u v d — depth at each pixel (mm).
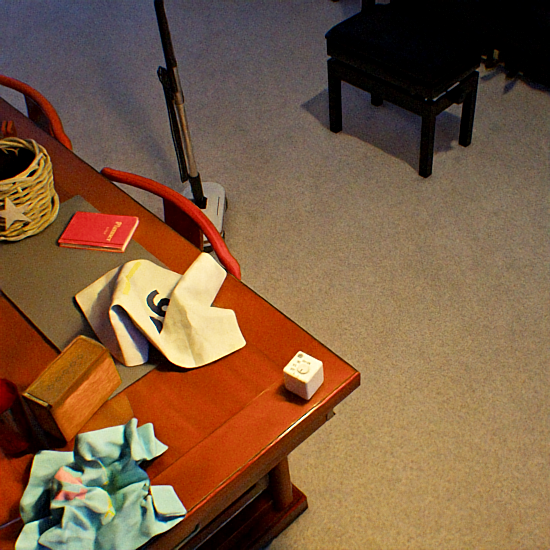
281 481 1946
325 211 3028
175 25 4158
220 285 1550
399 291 2709
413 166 3225
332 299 2688
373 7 3187
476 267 2788
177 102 2575
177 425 1346
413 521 2091
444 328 2583
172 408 1372
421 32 3024
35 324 1510
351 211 3025
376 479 2184
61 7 4335
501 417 2325
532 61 3532
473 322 2599
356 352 2516
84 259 1640
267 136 3400
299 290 2722
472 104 3167
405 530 2073
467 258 2823
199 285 1496
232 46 3983
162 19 2366
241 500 1888
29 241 1684
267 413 1360
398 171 3203
